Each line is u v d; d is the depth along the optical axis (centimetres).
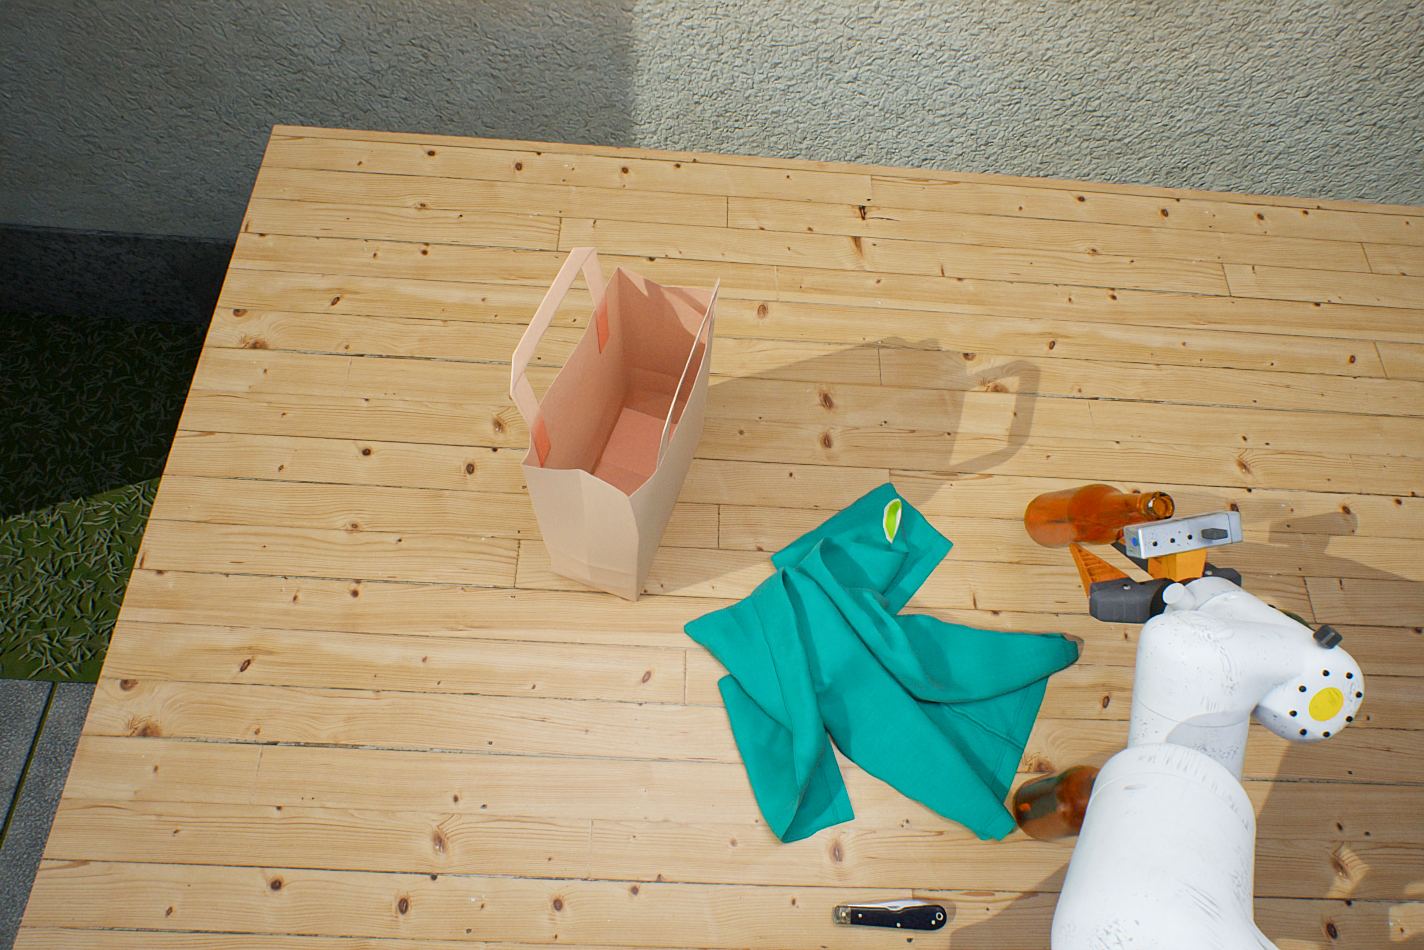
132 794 88.4
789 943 86.6
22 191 169.7
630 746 93.5
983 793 91.7
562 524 84.9
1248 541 108.2
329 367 110.1
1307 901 91.2
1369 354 121.4
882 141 151.1
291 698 93.3
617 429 108.6
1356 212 132.4
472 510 103.4
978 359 116.8
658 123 149.4
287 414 107.0
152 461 190.9
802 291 119.5
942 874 90.1
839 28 131.8
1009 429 112.6
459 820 89.4
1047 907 89.4
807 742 89.7
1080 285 123.1
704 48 135.8
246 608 96.9
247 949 83.4
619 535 83.1
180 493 102.0
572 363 81.8
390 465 105.1
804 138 151.2
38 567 179.4
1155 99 140.8
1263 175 154.2
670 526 104.2
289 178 122.0
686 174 126.8
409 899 86.1
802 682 92.2
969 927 88.2
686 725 94.8
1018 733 96.4
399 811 89.4
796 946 86.5
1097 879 42.8
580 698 95.3
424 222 120.3
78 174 165.0
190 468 103.3
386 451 105.9
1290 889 91.5
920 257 123.2
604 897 87.3
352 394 108.7
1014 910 89.1
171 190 167.9
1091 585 80.3
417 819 89.2
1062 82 138.7
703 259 120.7
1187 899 40.7
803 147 153.0
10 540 181.3
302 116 150.6
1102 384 116.4
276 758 90.7
